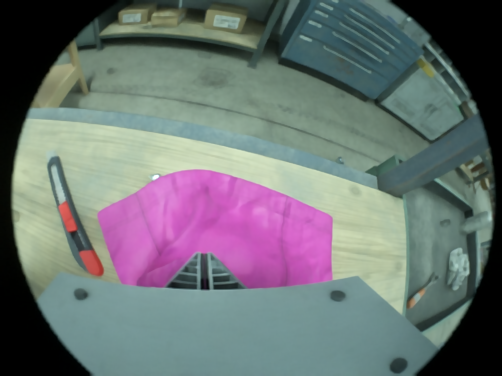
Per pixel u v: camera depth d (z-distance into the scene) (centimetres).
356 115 180.4
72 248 16.5
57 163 18.2
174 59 141.4
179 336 5.1
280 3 97.9
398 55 122.5
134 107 118.6
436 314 39.3
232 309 6.7
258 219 24.6
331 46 138.3
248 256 19.4
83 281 6.2
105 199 20.2
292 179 27.8
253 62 155.0
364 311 6.4
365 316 6.2
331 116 166.8
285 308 6.9
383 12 117.7
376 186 35.7
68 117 23.0
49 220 16.8
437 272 43.7
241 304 7.0
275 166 27.7
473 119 15.1
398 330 5.0
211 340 5.1
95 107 109.9
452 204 57.8
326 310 6.7
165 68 135.9
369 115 189.2
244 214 24.2
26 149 17.1
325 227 26.4
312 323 6.1
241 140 30.2
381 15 91.8
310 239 25.5
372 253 28.2
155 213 21.2
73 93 106.6
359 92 185.3
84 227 18.5
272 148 31.2
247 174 26.2
